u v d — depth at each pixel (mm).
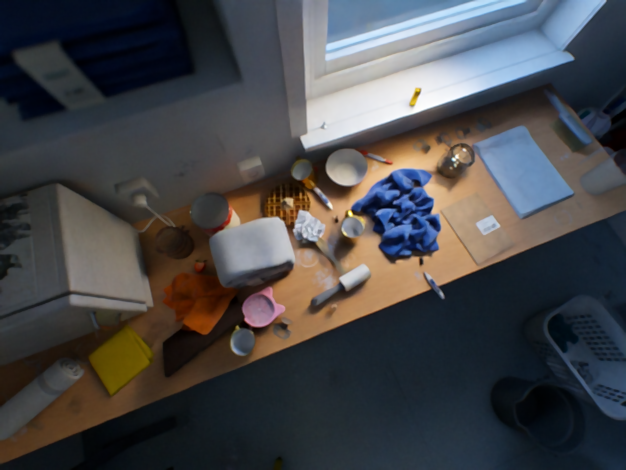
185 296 966
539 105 1225
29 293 634
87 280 697
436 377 1736
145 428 1635
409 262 1023
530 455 1617
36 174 714
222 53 379
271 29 600
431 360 1764
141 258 997
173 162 853
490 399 1701
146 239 1050
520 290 1890
